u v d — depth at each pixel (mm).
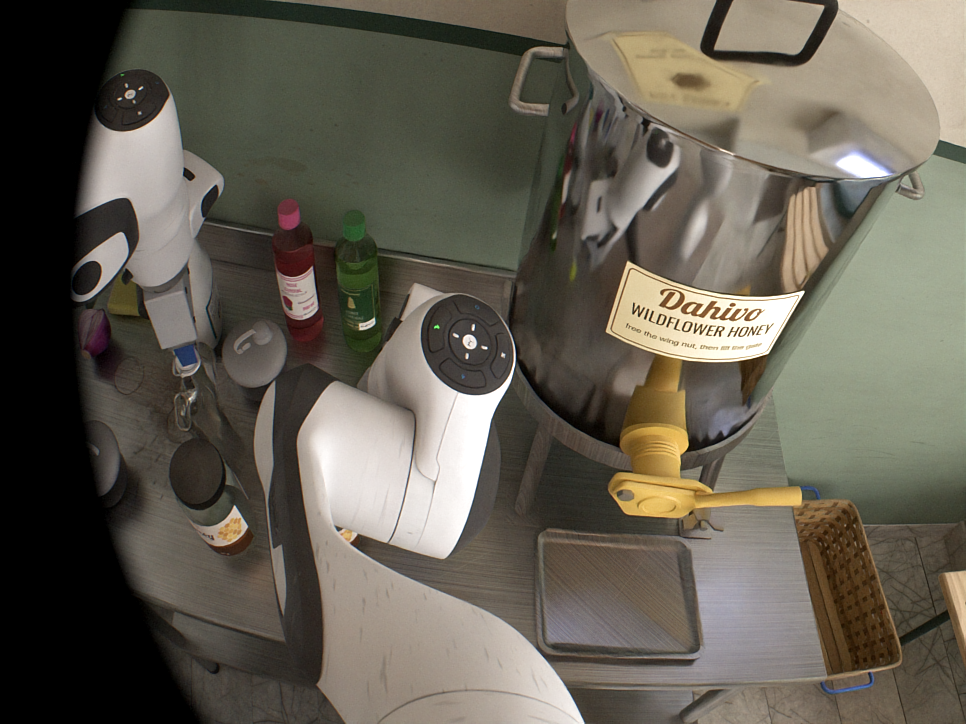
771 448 1076
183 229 358
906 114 578
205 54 547
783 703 1522
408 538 379
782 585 927
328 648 209
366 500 354
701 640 801
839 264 608
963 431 1603
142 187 281
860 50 606
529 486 774
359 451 354
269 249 780
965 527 2019
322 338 803
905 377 1383
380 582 244
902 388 1411
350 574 238
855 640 1508
